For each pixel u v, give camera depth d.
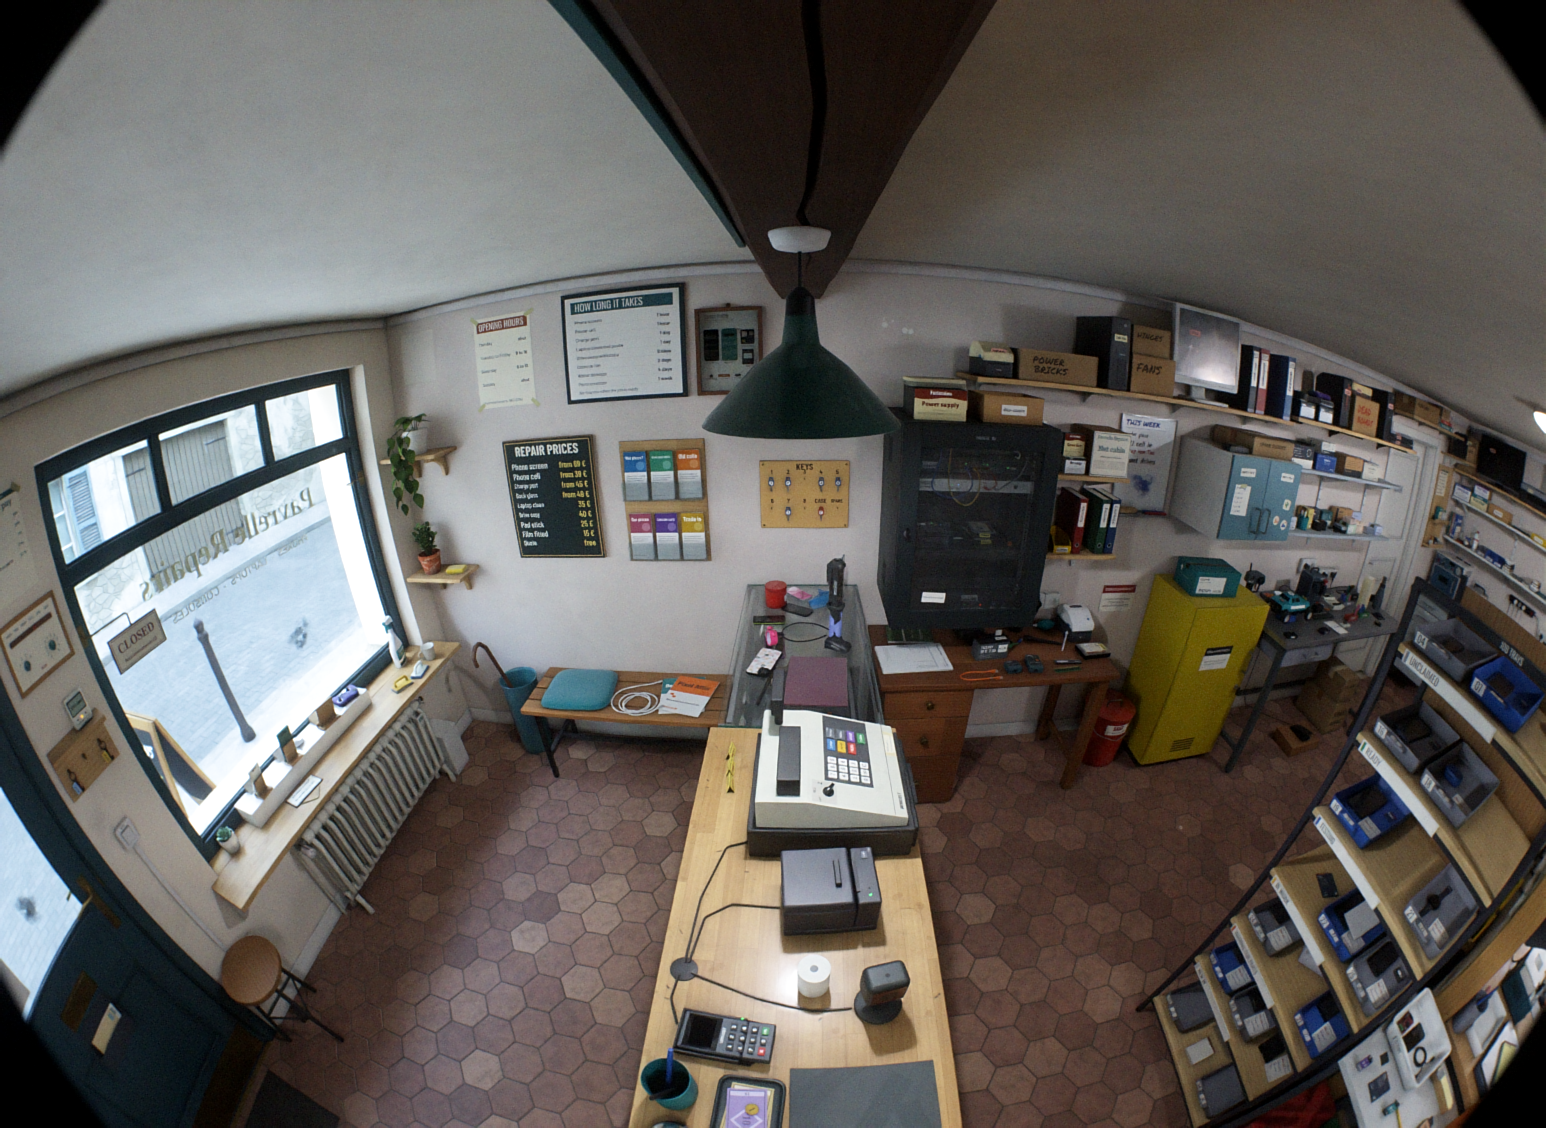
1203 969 0.996
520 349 2.118
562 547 2.464
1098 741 2.446
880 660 2.269
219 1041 0.579
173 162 0.195
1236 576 2.065
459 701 2.834
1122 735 2.415
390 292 1.478
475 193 0.752
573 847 2.151
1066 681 2.079
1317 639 1.871
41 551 0.434
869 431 0.737
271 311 1.110
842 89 0.257
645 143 0.672
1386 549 2.358
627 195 0.953
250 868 1.054
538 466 2.312
